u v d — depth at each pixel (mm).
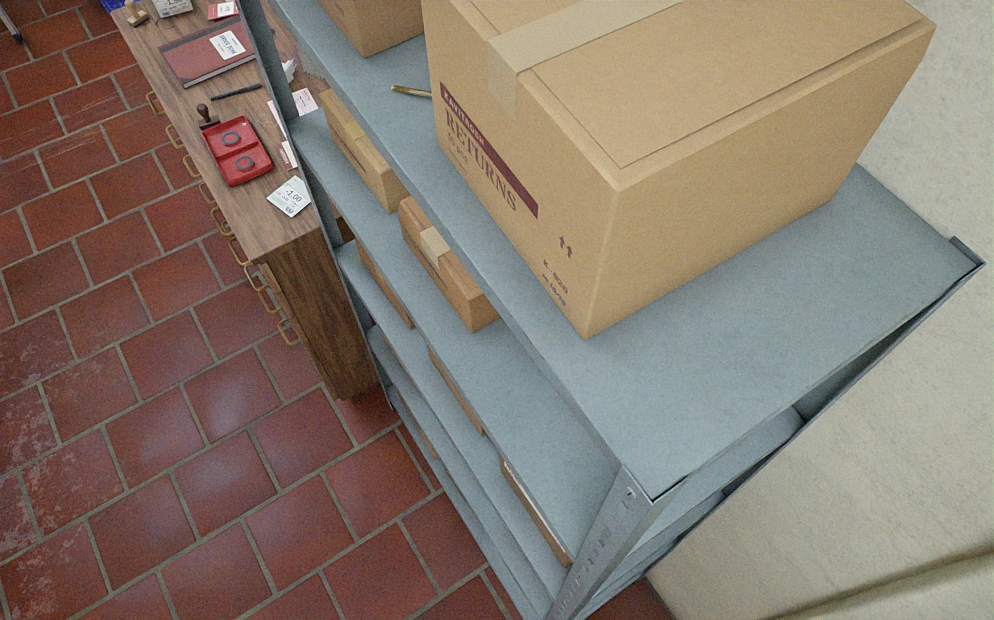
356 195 1115
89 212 2678
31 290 2503
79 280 2525
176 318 2450
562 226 483
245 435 2238
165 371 2348
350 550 2065
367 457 2205
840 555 1034
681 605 1860
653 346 553
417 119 674
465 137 577
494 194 579
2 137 2866
